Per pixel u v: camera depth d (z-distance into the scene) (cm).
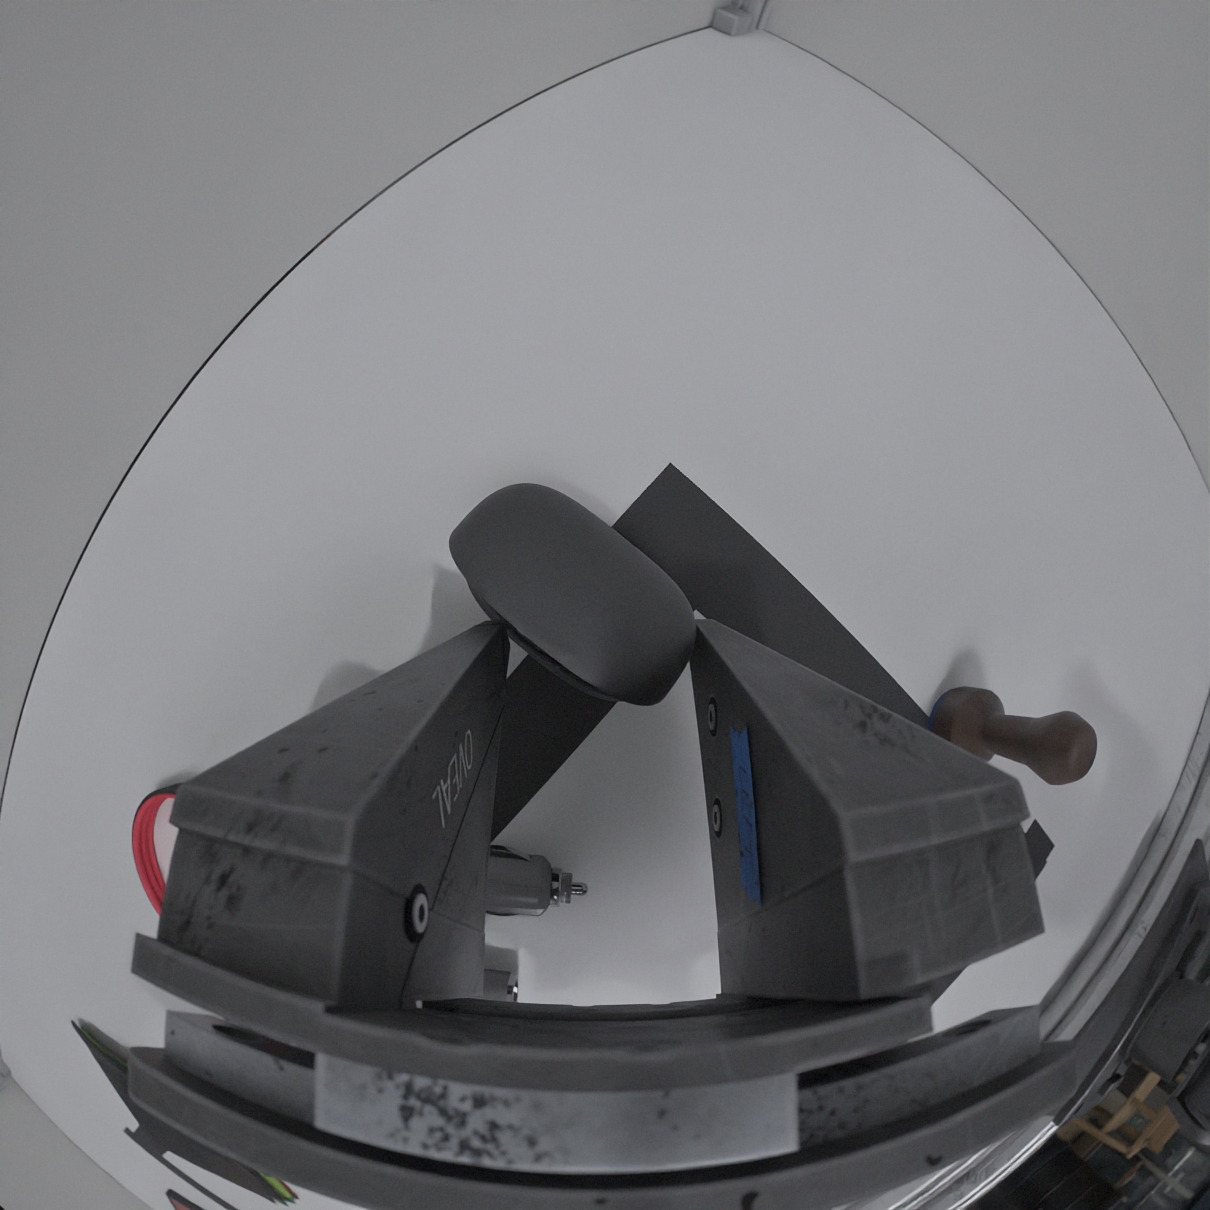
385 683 8.4
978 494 17.8
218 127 8.3
